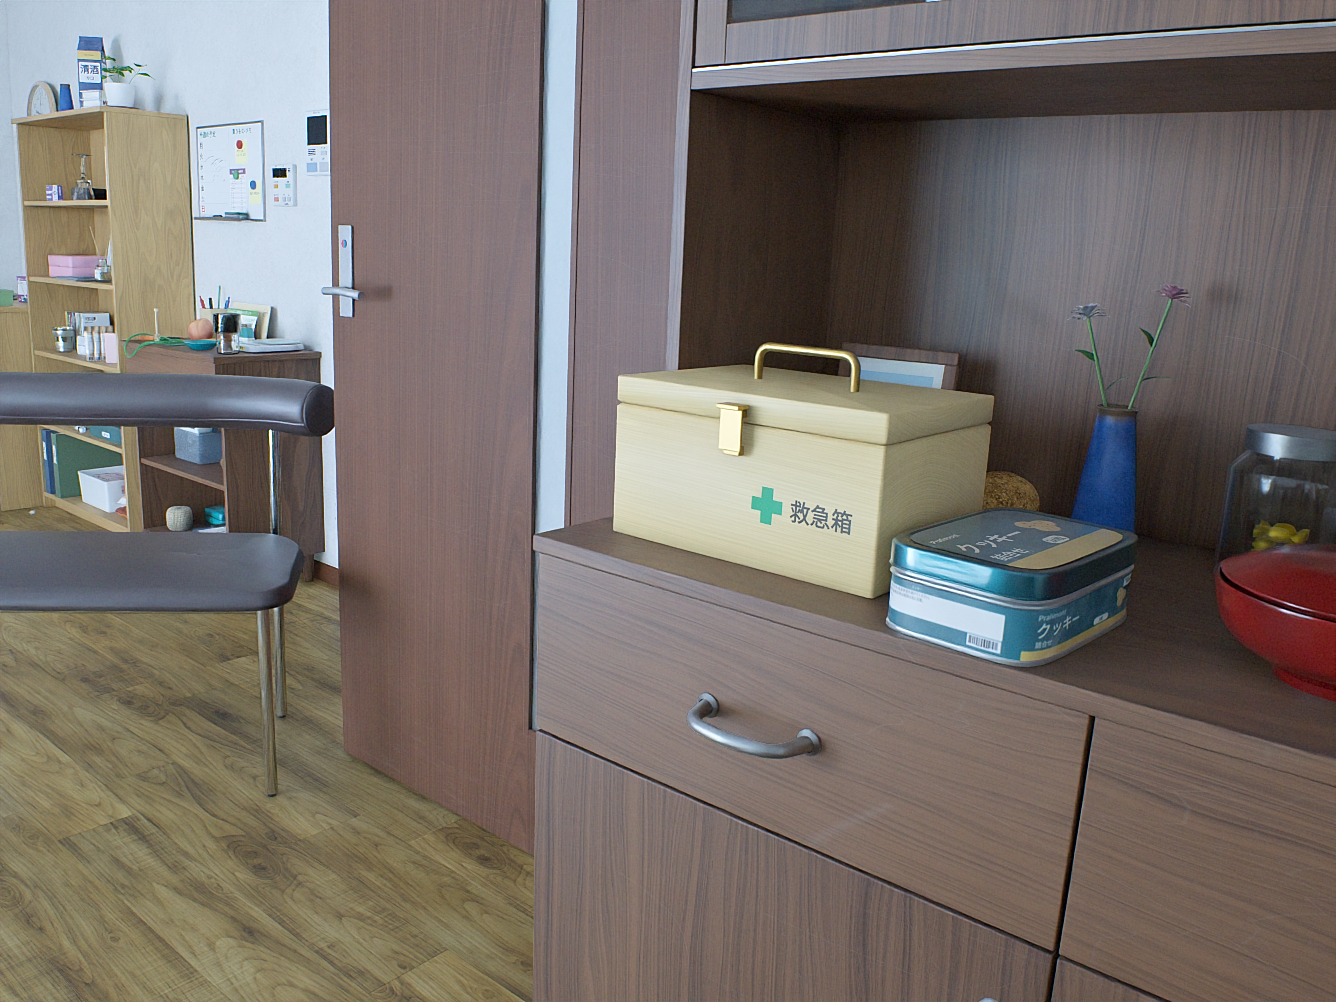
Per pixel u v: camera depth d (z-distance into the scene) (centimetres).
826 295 124.8
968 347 115.3
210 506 381.6
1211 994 64.8
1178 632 78.2
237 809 211.6
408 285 199.0
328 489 346.8
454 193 187.3
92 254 428.2
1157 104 94.4
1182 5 73.4
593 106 164.1
